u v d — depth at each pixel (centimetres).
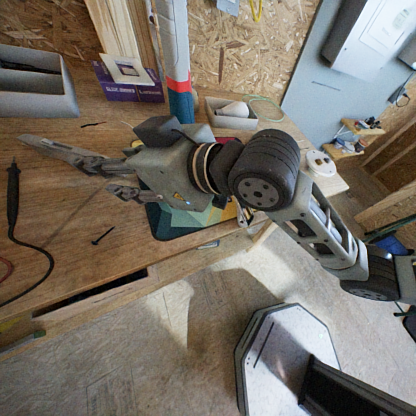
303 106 84.6
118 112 36.2
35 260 19.2
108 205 25.1
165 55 19.2
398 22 59.1
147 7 122.9
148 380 69.2
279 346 70.9
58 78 31.2
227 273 103.6
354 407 47.5
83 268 20.2
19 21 35.2
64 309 49.0
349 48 58.6
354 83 88.9
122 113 36.4
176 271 76.3
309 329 78.9
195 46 46.1
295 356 71.0
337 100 93.9
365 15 51.4
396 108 146.1
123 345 72.1
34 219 21.2
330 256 23.8
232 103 46.5
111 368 67.5
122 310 77.9
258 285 106.2
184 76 21.5
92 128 31.6
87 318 58.7
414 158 209.4
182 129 17.2
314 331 79.2
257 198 15.6
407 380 106.7
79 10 37.5
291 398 63.1
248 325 84.5
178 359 75.5
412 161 211.8
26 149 25.4
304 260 128.9
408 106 155.5
